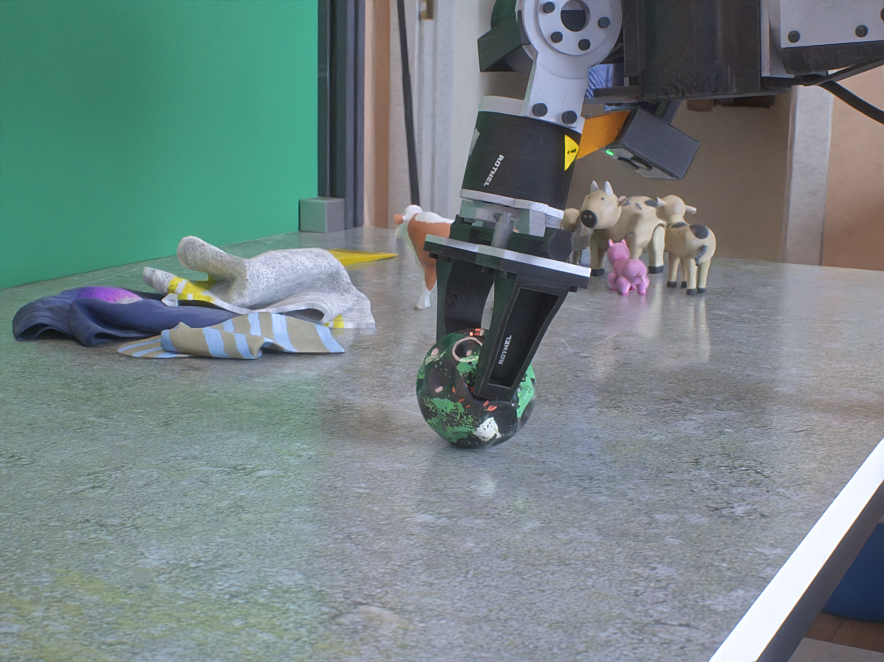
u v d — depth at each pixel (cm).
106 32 126.7
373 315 110.3
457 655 49.3
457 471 70.5
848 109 249.4
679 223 123.7
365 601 53.9
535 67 70.1
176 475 69.0
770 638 57.7
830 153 252.2
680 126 332.1
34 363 92.0
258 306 109.7
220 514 63.4
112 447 73.5
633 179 339.9
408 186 294.0
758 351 99.8
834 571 74.6
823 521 65.2
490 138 71.9
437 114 294.2
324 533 61.2
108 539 60.1
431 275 111.7
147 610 52.7
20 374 89.0
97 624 51.4
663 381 90.3
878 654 108.2
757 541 61.3
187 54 137.3
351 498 66.0
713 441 76.7
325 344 98.3
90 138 126.3
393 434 76.9
